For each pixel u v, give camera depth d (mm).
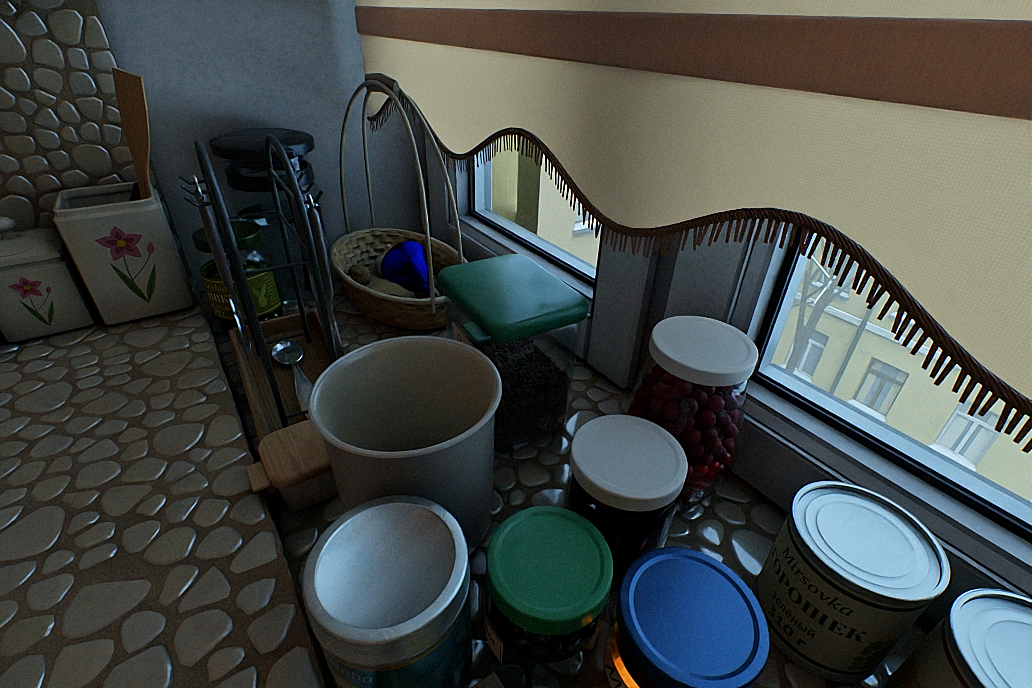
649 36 272
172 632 278
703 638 243
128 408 428
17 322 493
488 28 387
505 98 402
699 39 249
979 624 239
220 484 364
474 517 328
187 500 352
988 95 171
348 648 210
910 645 309
